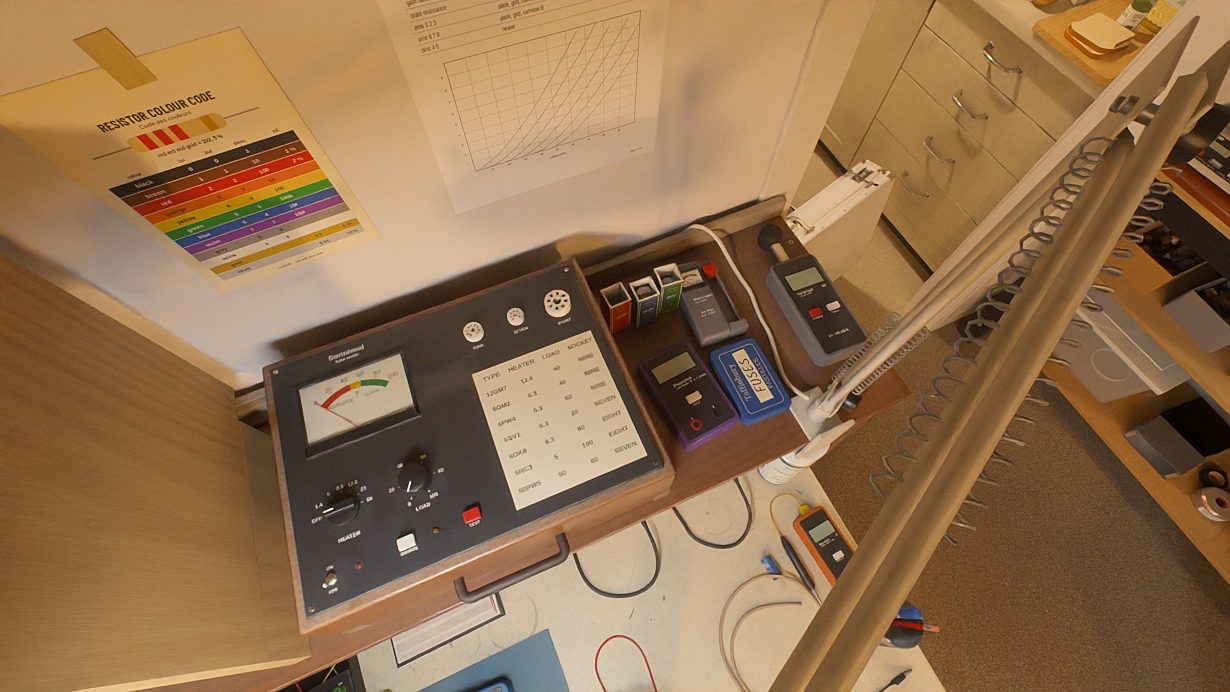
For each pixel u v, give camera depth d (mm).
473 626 865
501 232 588
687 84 520
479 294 584
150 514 398
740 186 702
